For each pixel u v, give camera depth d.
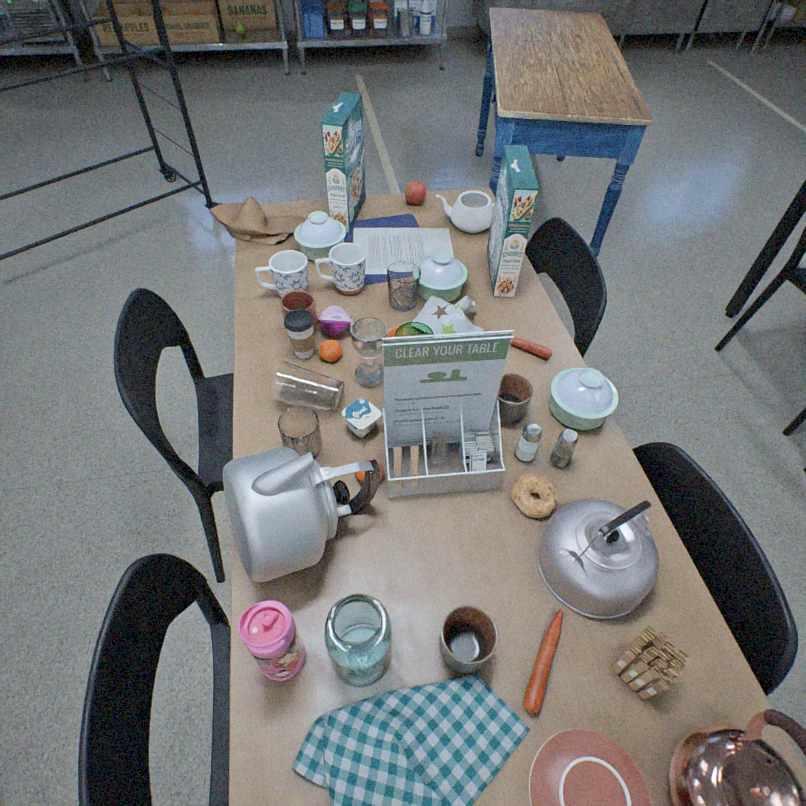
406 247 1.535
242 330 1.307
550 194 3.158
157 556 0.930
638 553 0.872
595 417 1.098
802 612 1.660
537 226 2.944
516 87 2.212
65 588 1.637
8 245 2.695
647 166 3.406
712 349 2.379
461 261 1.507
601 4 4.221
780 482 1.954
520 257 1.320
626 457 1.107
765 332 2.460
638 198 3.160
